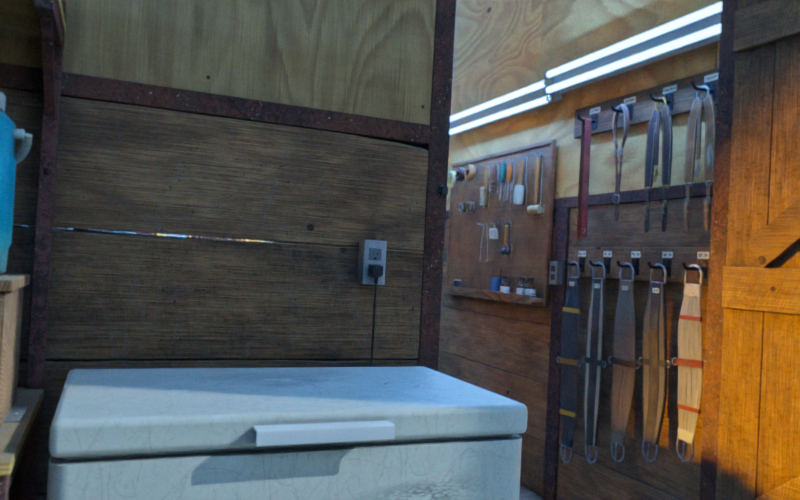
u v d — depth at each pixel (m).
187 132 1.667
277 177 1.754
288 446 1.198
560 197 3.553
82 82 1.573
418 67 1.907
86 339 1.582
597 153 3.300
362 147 1.844
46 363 1.550
